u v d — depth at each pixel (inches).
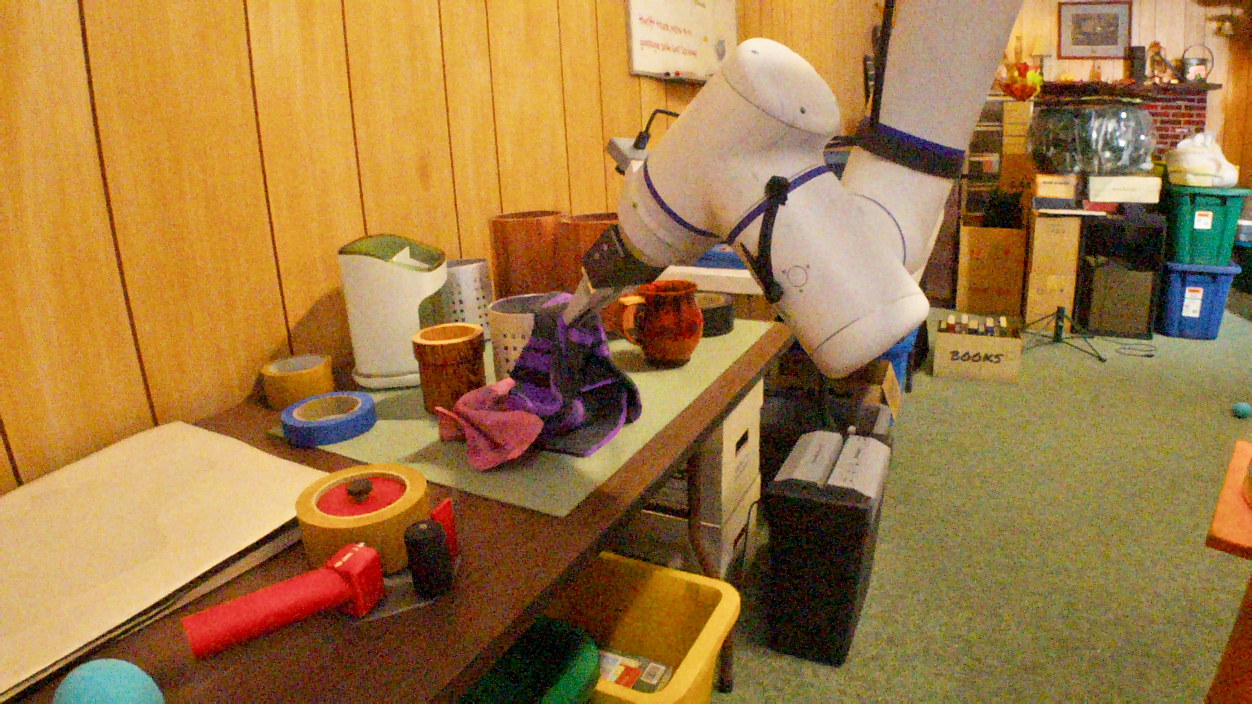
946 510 72.90
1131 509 68.20
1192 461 76.26
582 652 33.87
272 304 37.94
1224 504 19.75
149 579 19.01
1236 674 20.02
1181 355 112.87
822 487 51.01
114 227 29.57
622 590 49.57
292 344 39.37
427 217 48.61
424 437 30.41
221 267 34.87
